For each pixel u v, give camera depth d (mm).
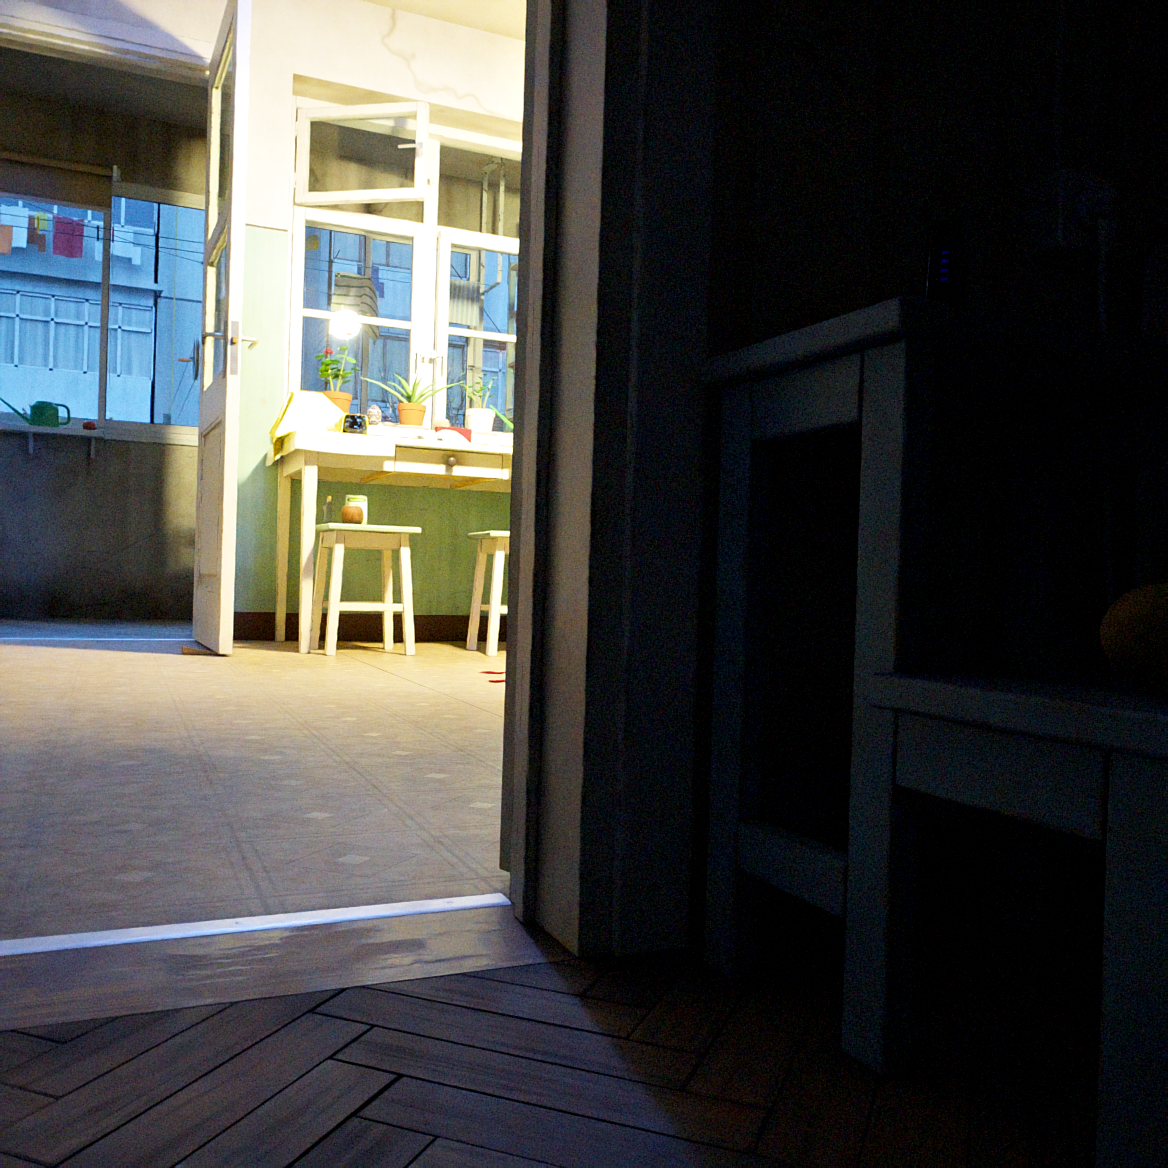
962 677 602
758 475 761
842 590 886
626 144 800
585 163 821
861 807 638
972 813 863
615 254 798
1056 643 889
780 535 861
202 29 4069
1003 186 949
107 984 719
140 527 5538
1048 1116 579
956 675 614
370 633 4371
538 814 875
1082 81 985
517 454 988
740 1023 688
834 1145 542
